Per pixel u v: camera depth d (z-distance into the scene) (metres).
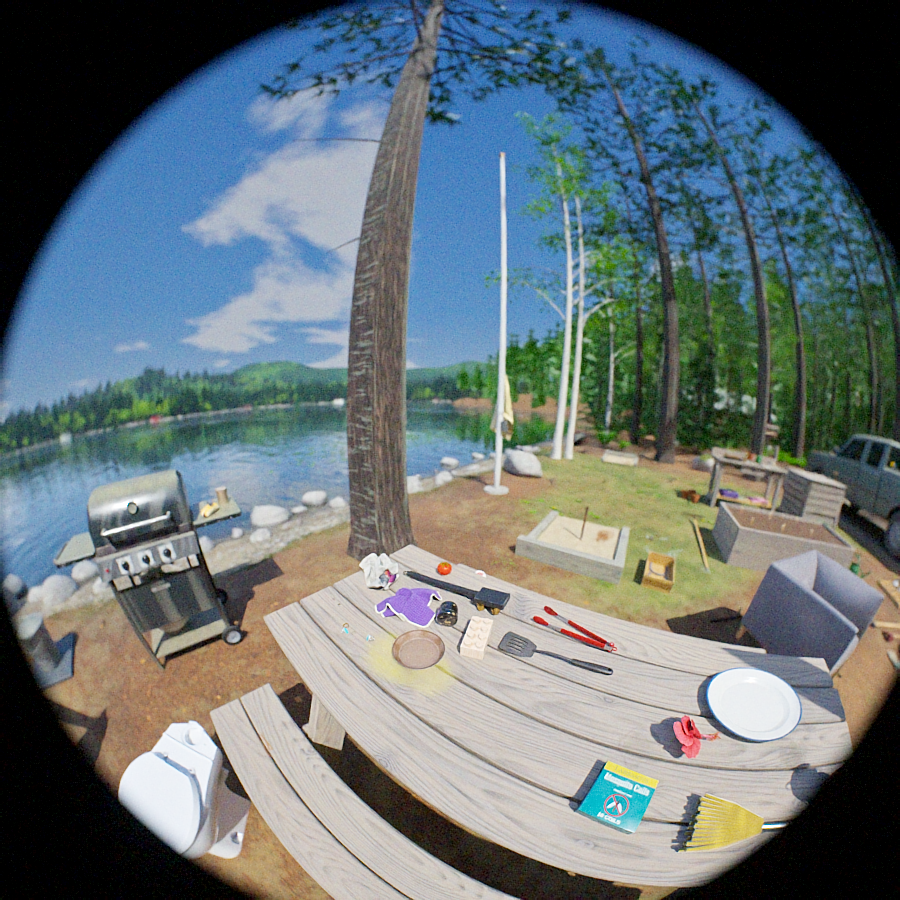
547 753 0.362
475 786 0.299
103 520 0.551
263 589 1.703
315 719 0.547
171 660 0.795
